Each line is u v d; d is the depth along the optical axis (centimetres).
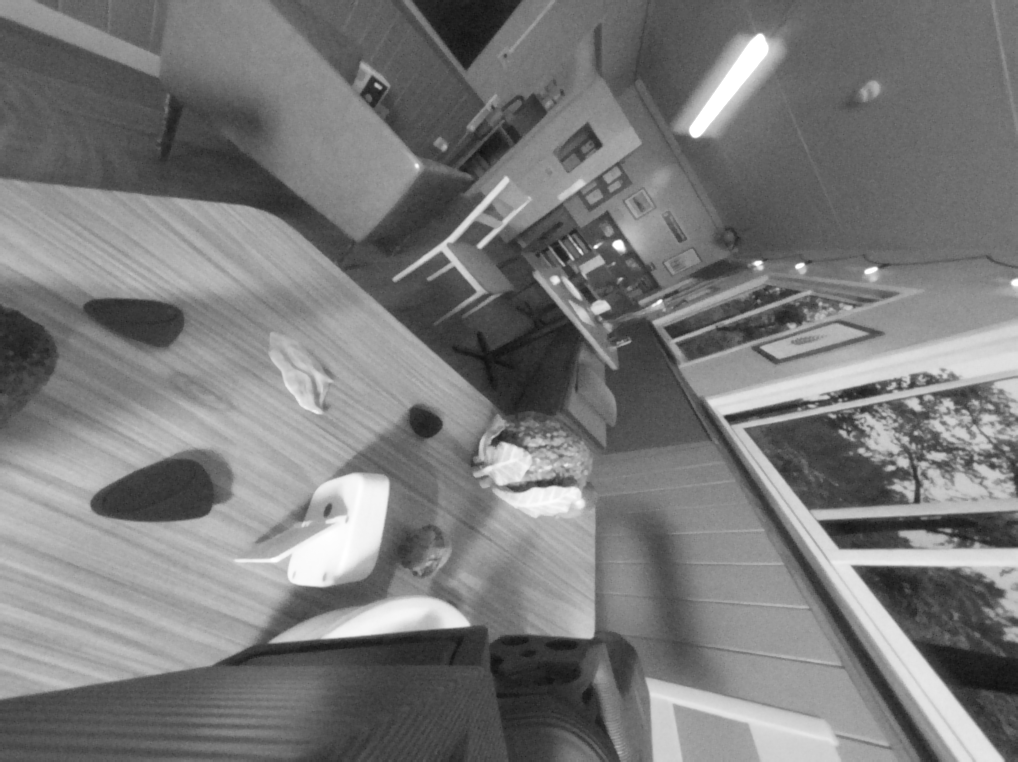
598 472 145.5
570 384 160.5
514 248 441.5
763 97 205.2
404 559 20.8
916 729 48.1
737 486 101.4
